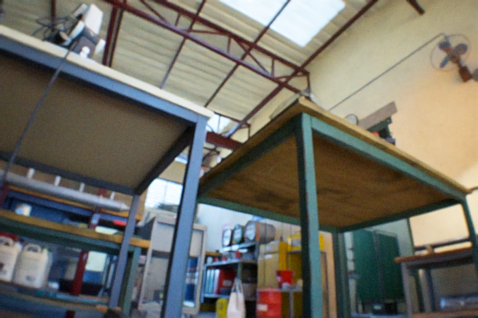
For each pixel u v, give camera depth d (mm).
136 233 4069
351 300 6491
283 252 3701
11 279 1612
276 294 2878
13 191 1742
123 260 1246
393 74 3405
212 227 6988
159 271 7124
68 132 933
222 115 6457
